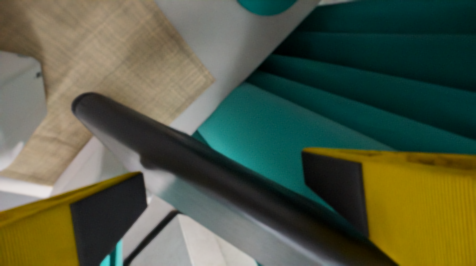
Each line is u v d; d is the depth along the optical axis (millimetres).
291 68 254
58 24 117
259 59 210
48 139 145
